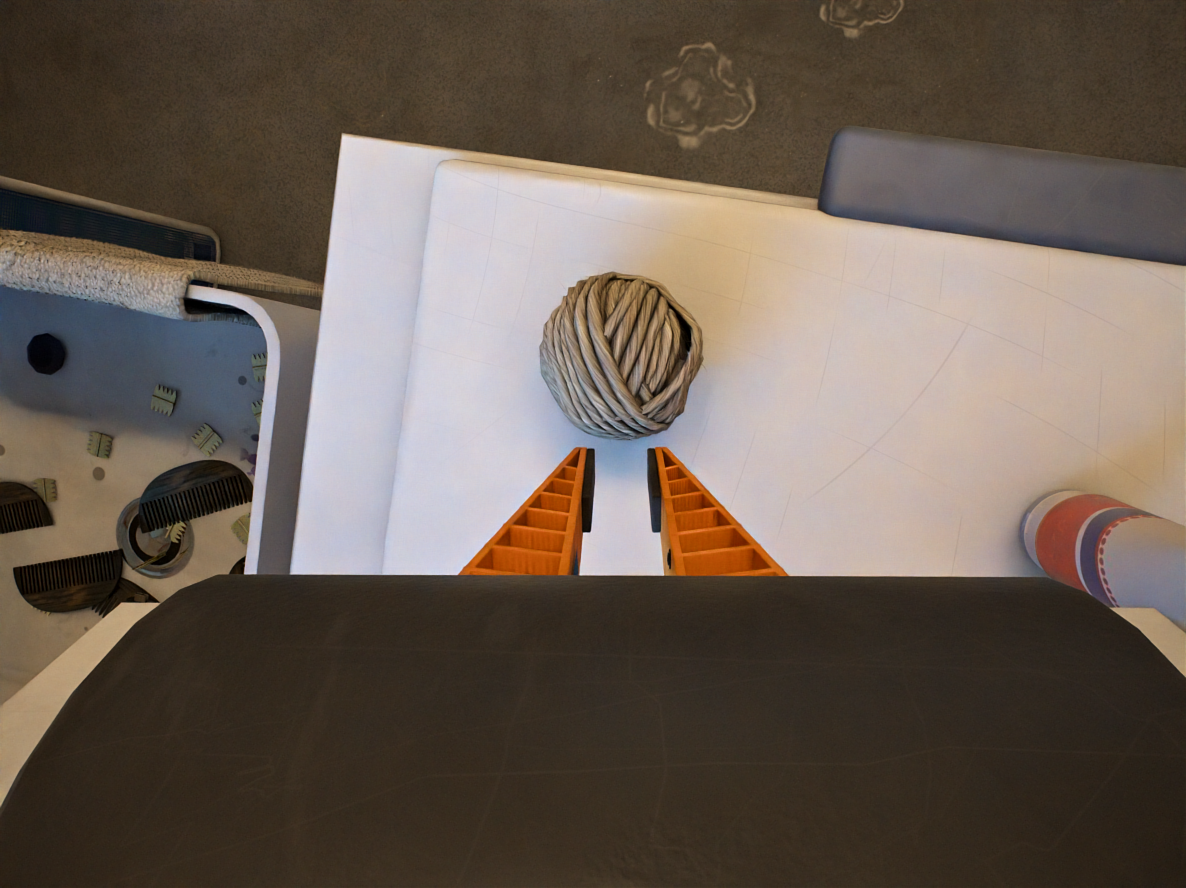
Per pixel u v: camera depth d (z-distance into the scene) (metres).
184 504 0.817
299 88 1.323
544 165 0.374
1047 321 0.329
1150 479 0.329
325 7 1.302
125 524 0.836
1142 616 0.078
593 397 0.293
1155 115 1.144
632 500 0.362
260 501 0.473
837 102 1.204
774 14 1.204
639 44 1.237
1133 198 0.317
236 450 0.810
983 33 1.165
